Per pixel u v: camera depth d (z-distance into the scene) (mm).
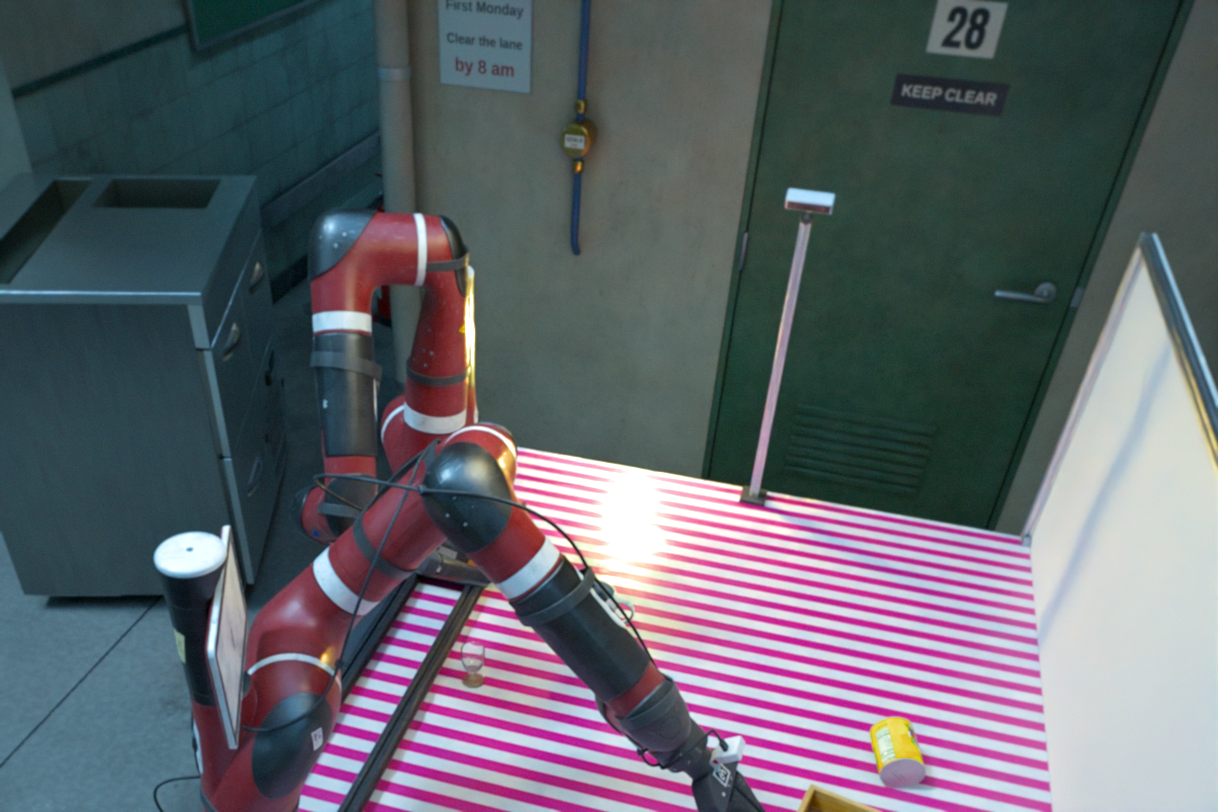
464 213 3119
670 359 3205
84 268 2806
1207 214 2550
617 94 2788
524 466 2625
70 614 3344
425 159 3054
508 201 3056
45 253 2875
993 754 1929
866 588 2289
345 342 1607
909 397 3054
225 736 1282
